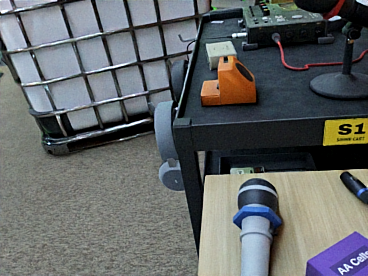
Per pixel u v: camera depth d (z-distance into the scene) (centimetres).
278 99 64.7
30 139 245.8
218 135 55.6
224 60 64.7
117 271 136.1
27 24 176.9
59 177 198.9
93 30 187.9
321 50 85.6
